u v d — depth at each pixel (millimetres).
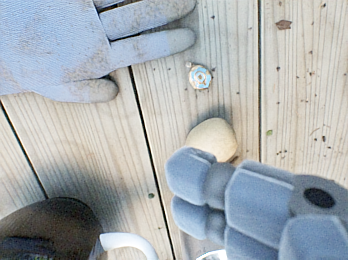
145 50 171
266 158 239
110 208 242
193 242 148
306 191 60
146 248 173
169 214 254
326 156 246
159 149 221
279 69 200
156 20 164
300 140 235
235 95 207
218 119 189
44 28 154
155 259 162
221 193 59
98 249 182
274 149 236
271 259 58
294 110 220
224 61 194
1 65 161
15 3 147
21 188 221
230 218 59
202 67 188
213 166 65
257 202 51
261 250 59
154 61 188
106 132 208
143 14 161
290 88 211
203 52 190
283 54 198
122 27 163
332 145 241
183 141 220
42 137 203
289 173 57
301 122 226
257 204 51
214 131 178
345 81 214
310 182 54
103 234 197
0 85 169
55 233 162
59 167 217
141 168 227
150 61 188
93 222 201
